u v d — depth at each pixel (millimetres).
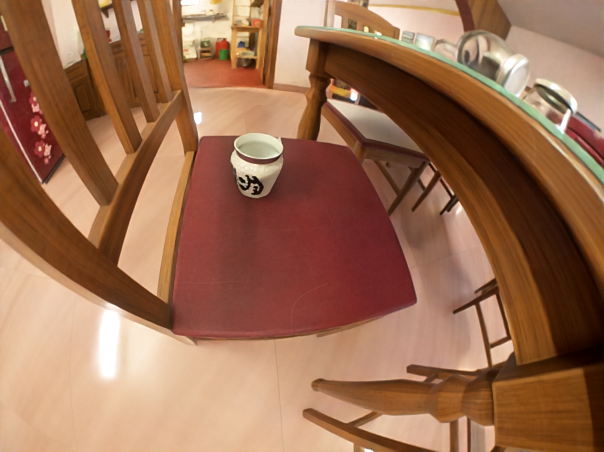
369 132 585
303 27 331
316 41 351
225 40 3289
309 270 286
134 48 159
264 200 360
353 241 318
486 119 52
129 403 416
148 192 974
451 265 768
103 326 578
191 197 357
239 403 472
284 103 1739
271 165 301
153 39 199
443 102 123
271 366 557
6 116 471
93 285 118
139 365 517
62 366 424
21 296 540
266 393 497
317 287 271
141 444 314
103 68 119
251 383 519
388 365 513
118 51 1104
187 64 3144
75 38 956
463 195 127
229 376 532
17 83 434
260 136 330
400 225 927
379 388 211
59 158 1124
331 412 432
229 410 454
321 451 326
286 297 262
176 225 348
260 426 416
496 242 81
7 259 632
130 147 200
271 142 328
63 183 1023
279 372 543
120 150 1210
